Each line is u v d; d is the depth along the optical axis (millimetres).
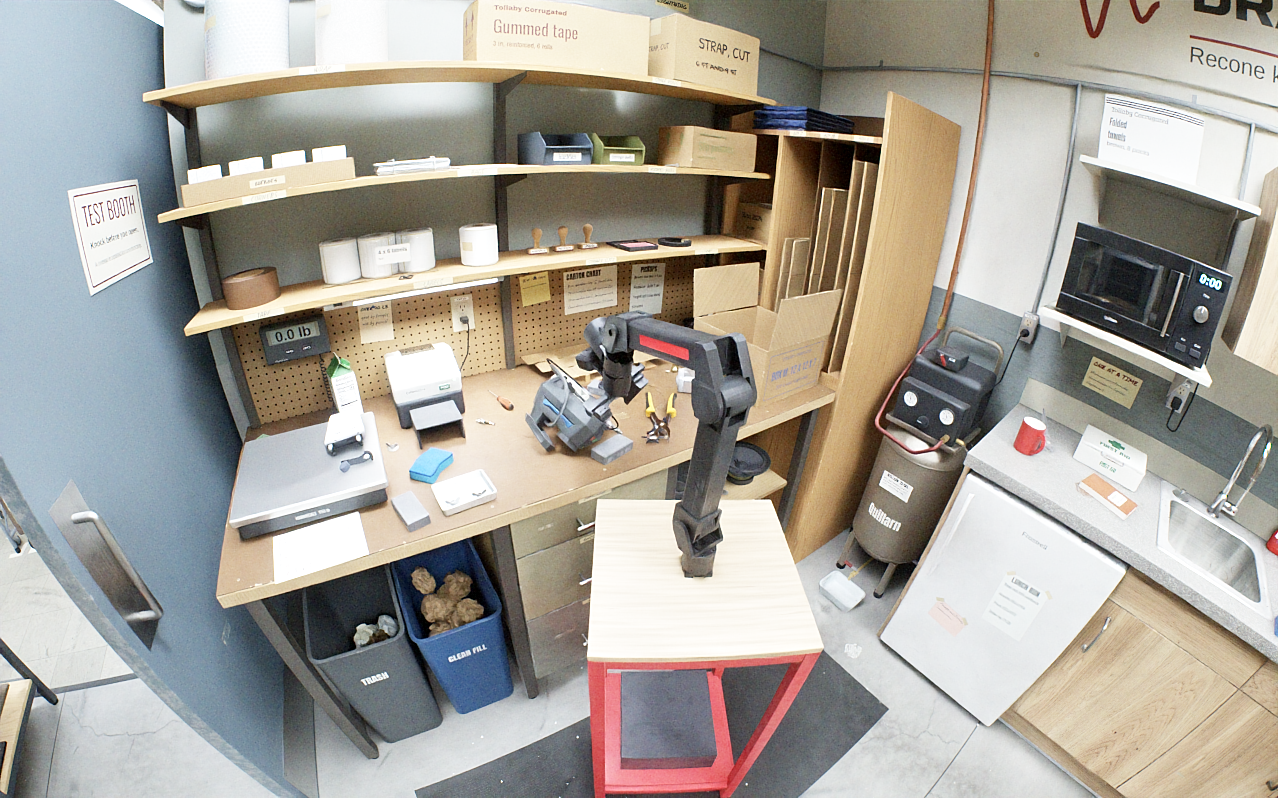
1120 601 817
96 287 577
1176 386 871
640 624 747
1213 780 457
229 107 860
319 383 1258
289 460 949
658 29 1195
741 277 1622
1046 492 1002
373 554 832
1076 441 1226
